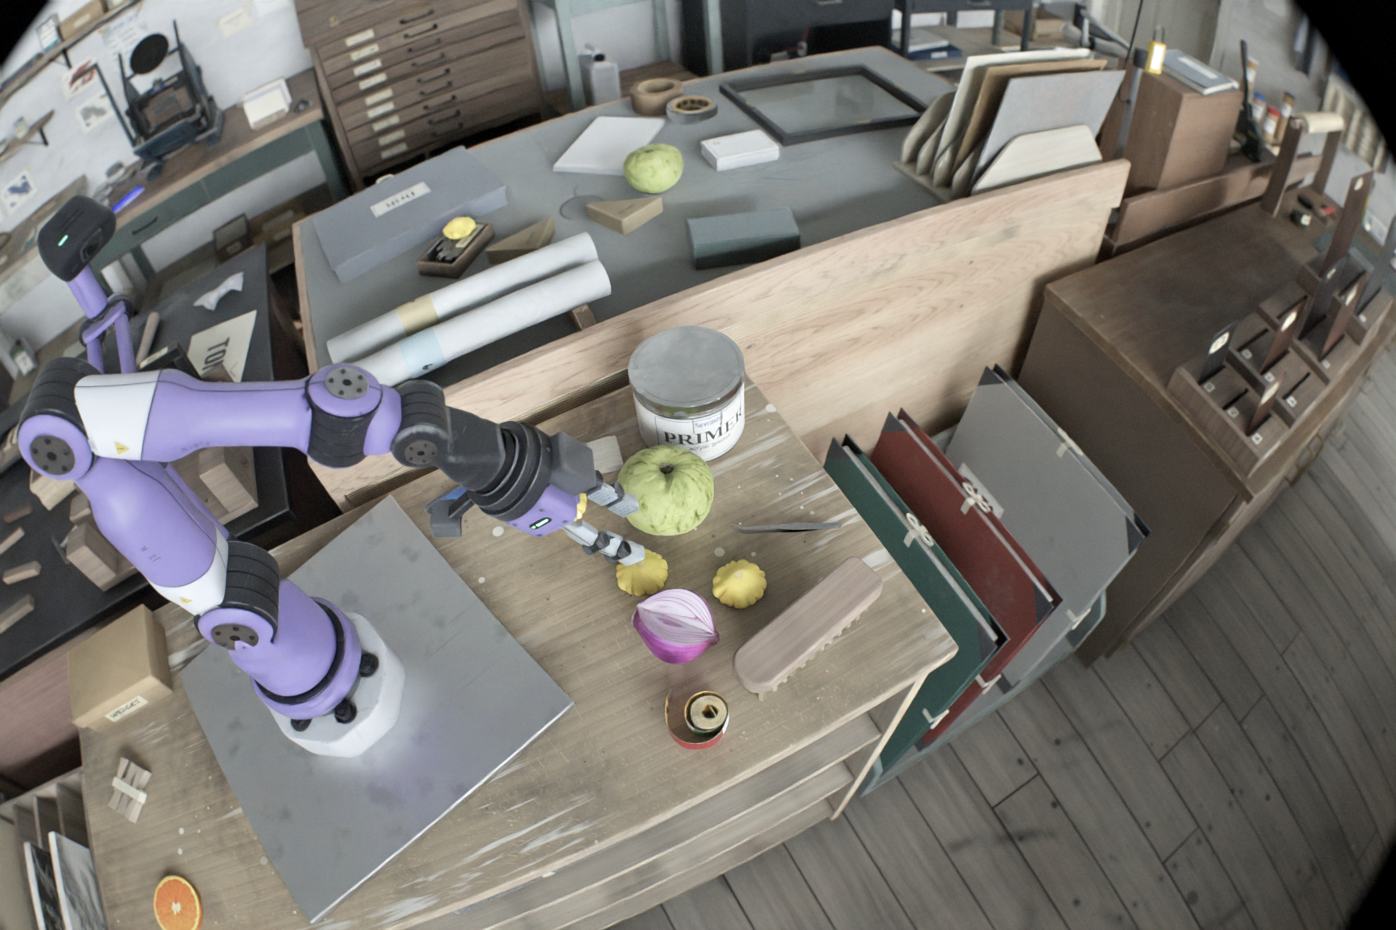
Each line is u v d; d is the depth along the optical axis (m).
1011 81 0.873
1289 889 1.095
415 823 0.620
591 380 0.942
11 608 0.792
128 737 0.688
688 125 1.340
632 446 0.873
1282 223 1.361
